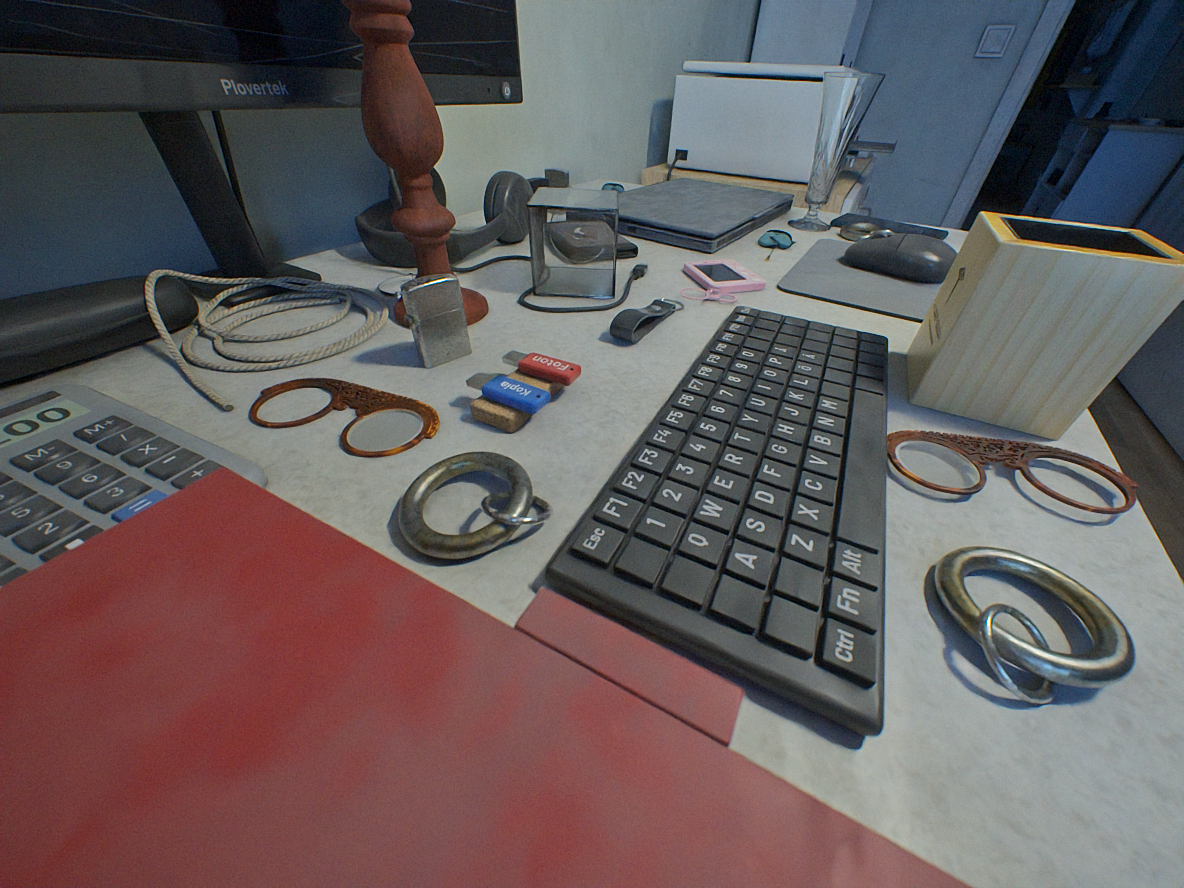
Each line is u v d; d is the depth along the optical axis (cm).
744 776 9.5
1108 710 15.4
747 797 9.3
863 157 133.7
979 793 13.4
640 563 17.3
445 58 37.6
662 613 16.1
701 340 36.0
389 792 9.1
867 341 33.6
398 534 19.8
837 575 17.4
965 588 17.7
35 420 21.9
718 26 124.3
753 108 91.1
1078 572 19.8
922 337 32.2
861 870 8.5
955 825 12.8
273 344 32.5
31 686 10.3
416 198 31.7
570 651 11.4
